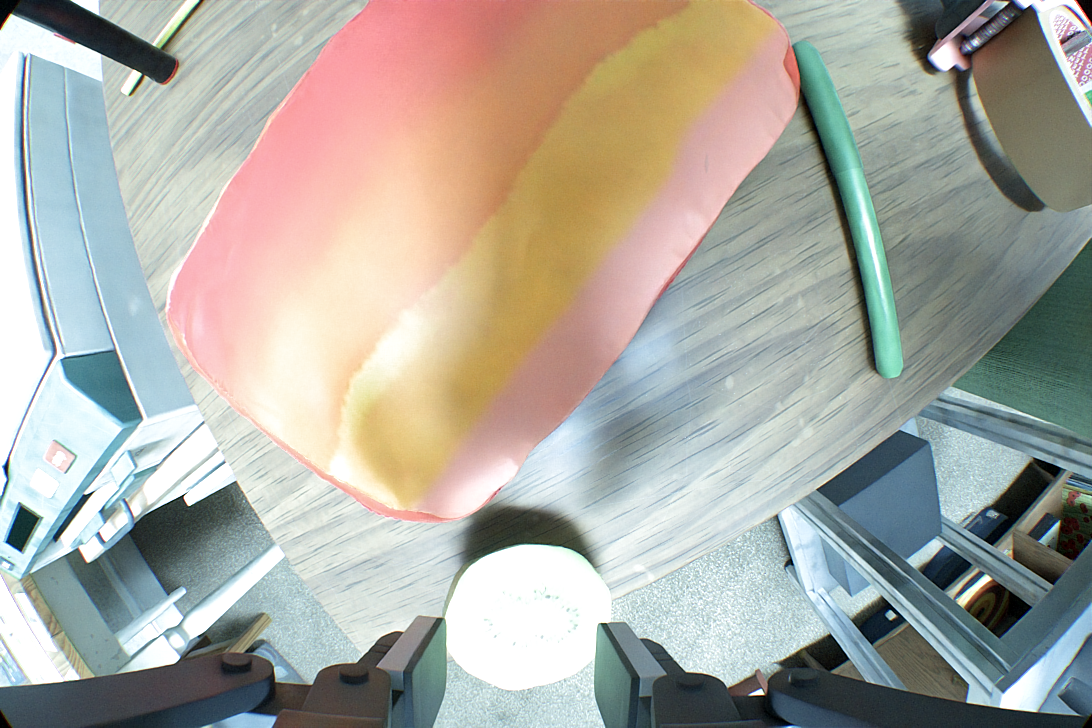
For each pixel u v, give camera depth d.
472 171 0.109
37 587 0.269
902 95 0.130
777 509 0.157
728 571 0.944
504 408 0.122
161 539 1.043
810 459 0.153
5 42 0.120
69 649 0.268
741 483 0.156
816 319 0.146
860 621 0.953
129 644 0.839
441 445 0.123
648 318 0.150
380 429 0.123
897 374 0.134
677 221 0.114
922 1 0.119
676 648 0.982
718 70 0.105
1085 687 0.137
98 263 0.186
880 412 0.149
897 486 0.644
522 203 0.111
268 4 0.137
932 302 0.142
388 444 0.124
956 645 0.252
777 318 0.147
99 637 0.339
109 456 0.189
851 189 0.127
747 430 0.153
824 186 0.139
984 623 0.755
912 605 0.332
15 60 0.108
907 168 0.135
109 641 0.351
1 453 0.146
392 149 0.109
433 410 0.121
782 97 0.108
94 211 0.190
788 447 0.153
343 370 0.120
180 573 1.056
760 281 0.146
